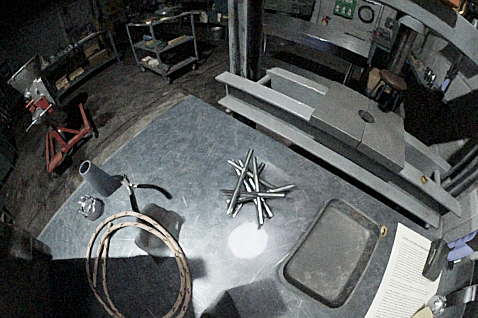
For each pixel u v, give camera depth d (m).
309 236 0.240
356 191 0.301
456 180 0.250
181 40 1.970
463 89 0.432
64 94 2.233
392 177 0.349
